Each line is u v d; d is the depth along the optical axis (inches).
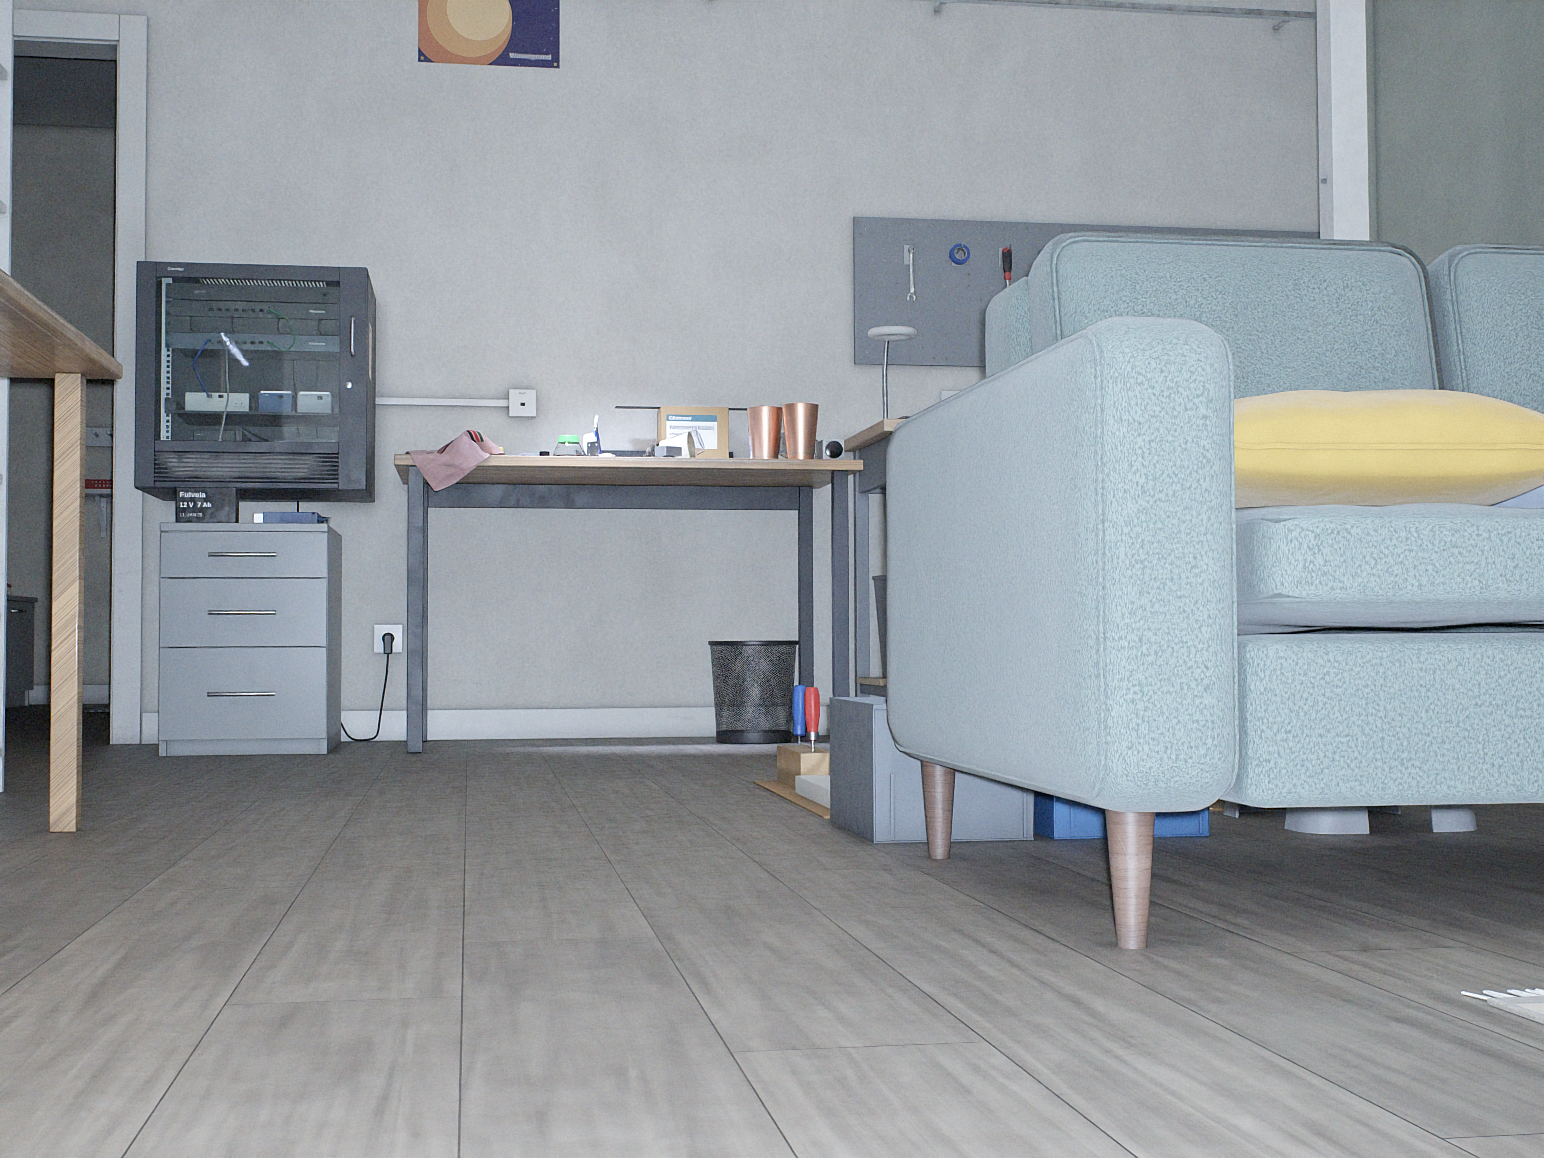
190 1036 53.47
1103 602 65.94
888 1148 41.43
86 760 177.62
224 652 184.33
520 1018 55.79
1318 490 73.52
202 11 210.05
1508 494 74.70
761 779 150.12
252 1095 46.50
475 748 194.55
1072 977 62.17
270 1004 58.11
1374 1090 46.57
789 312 219.70
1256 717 67.11
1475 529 67.42
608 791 138.88
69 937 71.45
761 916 76.08
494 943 69.59
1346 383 92.28
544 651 213.33
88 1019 55.94
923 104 223.47
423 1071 49.00
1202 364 66.37
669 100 218.40
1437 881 86.20
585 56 216.99
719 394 217.92
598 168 216.69
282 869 92.37
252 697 184.59
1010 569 75.23
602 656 214.39
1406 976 62.16
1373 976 62.18
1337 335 93.02
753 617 217.47
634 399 216.25
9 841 105.89
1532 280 95.34
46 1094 46.71
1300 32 231.86
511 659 212.68
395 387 211.82
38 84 315.88
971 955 66.55
